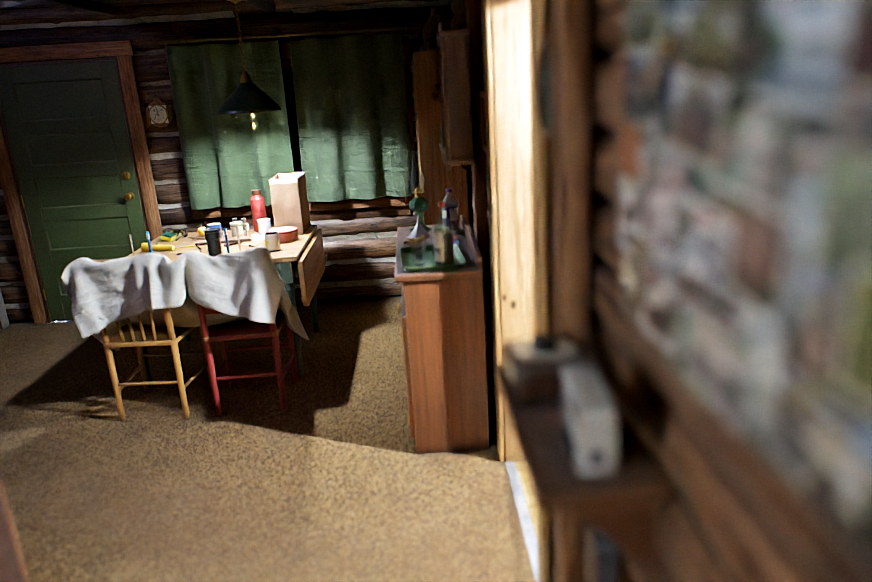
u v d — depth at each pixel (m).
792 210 0.577
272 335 3.512
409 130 4.937
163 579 2.421
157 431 3.498
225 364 3.925
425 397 3.056
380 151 5.005
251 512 2.777
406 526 2.630
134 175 5.042
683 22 0.769
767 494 0.699
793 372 0.588
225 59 4.737
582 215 1.301
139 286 3.320
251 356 4.416
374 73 4.842
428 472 2.985
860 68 0.474
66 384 4.152
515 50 2.526
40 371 4.379
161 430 3.506
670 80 0.813
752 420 0.666
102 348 4.720
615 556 1.235
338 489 2.899
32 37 4.763
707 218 0.724
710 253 0.732
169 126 4.974
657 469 0.972
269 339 4.699
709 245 0.733
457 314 2.947
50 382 4.196
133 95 4.864
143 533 2.684
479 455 3.095
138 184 5.062
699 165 0.751
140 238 5.180
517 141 2.621
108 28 4.777
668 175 0.844
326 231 5.252
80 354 4.632
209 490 2.949
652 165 0.896
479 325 2.966
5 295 5.289
